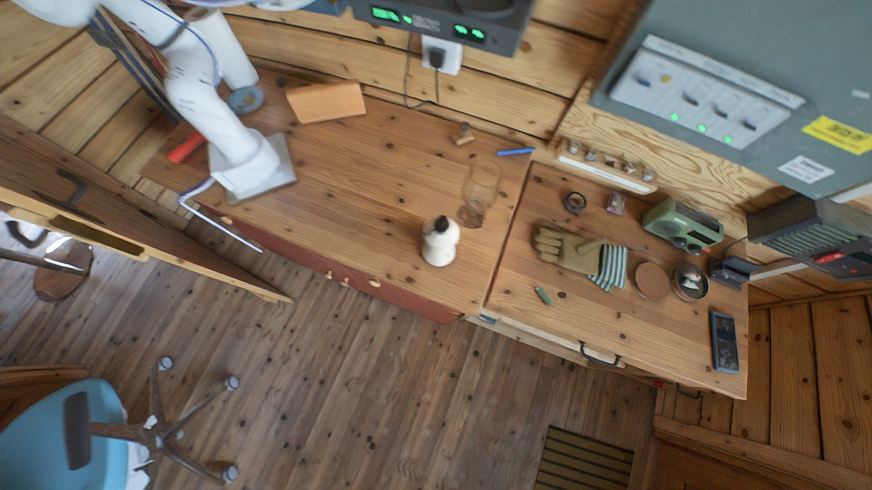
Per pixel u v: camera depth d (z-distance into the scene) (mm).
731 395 582
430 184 692
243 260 1494
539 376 1317
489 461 1182
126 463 728
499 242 640
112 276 1437
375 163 712
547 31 484
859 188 429
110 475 669
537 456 1191
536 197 755
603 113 574
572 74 538
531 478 1158
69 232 445
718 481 877
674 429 1107
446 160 720
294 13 637
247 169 614
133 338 1321
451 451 1195
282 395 1259
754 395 857
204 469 1041
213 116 493
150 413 1069
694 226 624
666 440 1132
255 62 852
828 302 735
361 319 1398
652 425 1230
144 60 1040
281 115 769
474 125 772
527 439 1217
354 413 1243
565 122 634
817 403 682
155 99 1070
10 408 965
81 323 1333
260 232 888
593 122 603
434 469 1167
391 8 438
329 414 1237
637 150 618
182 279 1445
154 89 1003
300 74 835
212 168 596
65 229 437
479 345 1366
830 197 471
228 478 1070
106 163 1065
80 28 813
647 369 730
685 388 1043
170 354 1302
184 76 426
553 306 648
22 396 983
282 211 657
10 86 721
